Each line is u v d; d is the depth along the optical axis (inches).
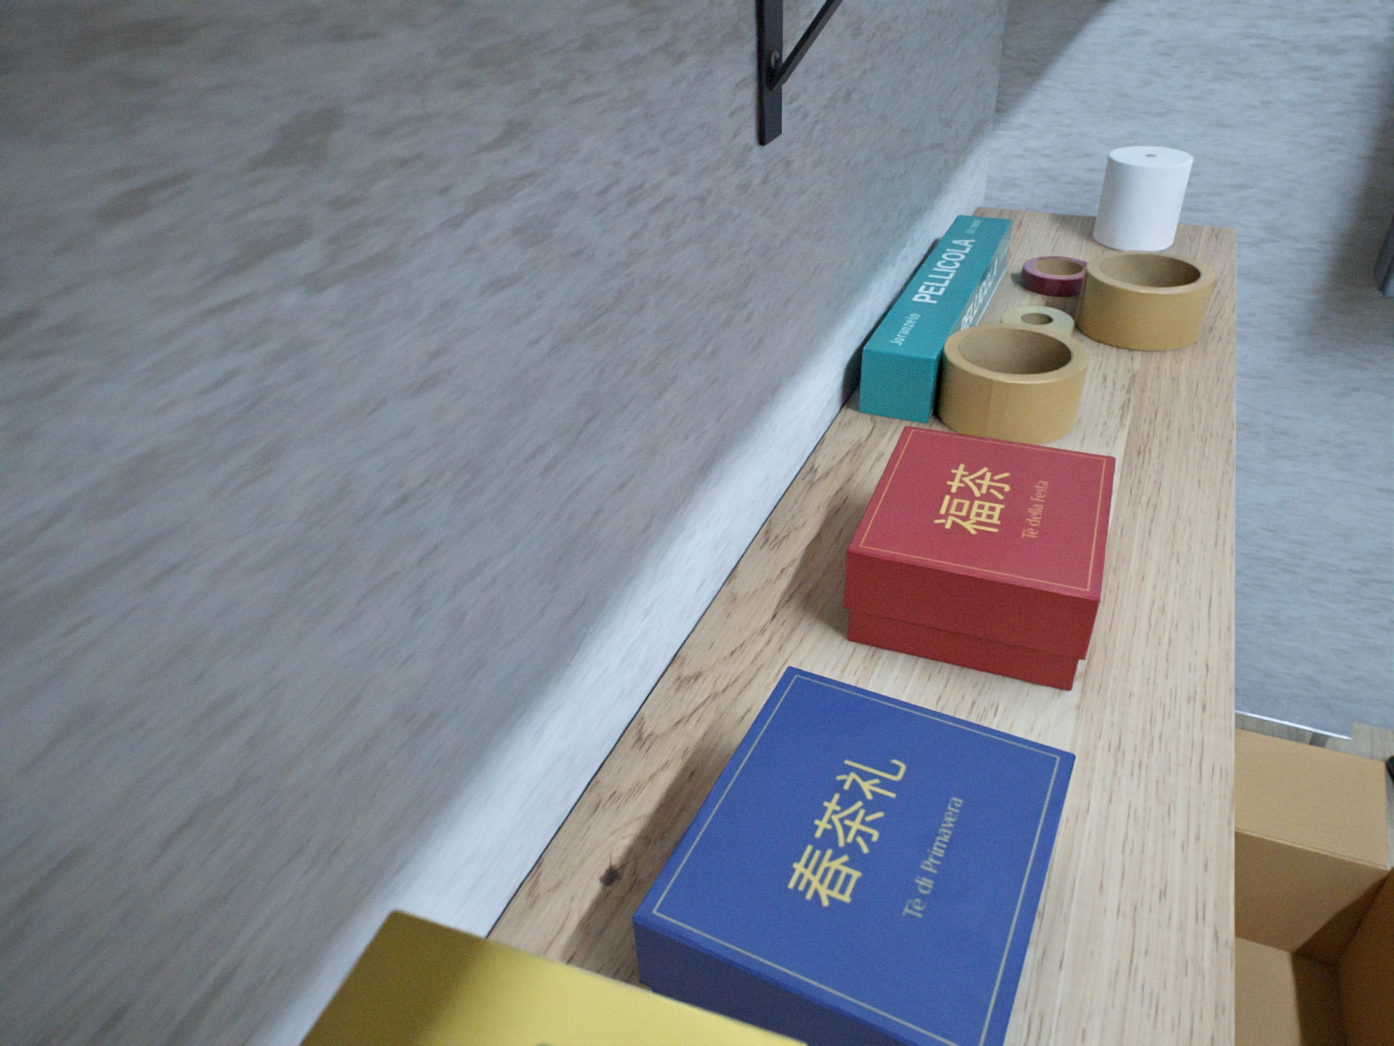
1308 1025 37.17
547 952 14.52
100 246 7.27
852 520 23.41
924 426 26.99
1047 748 14.33
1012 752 14.29
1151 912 14.70
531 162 12.01
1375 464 44.05
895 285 31.76
